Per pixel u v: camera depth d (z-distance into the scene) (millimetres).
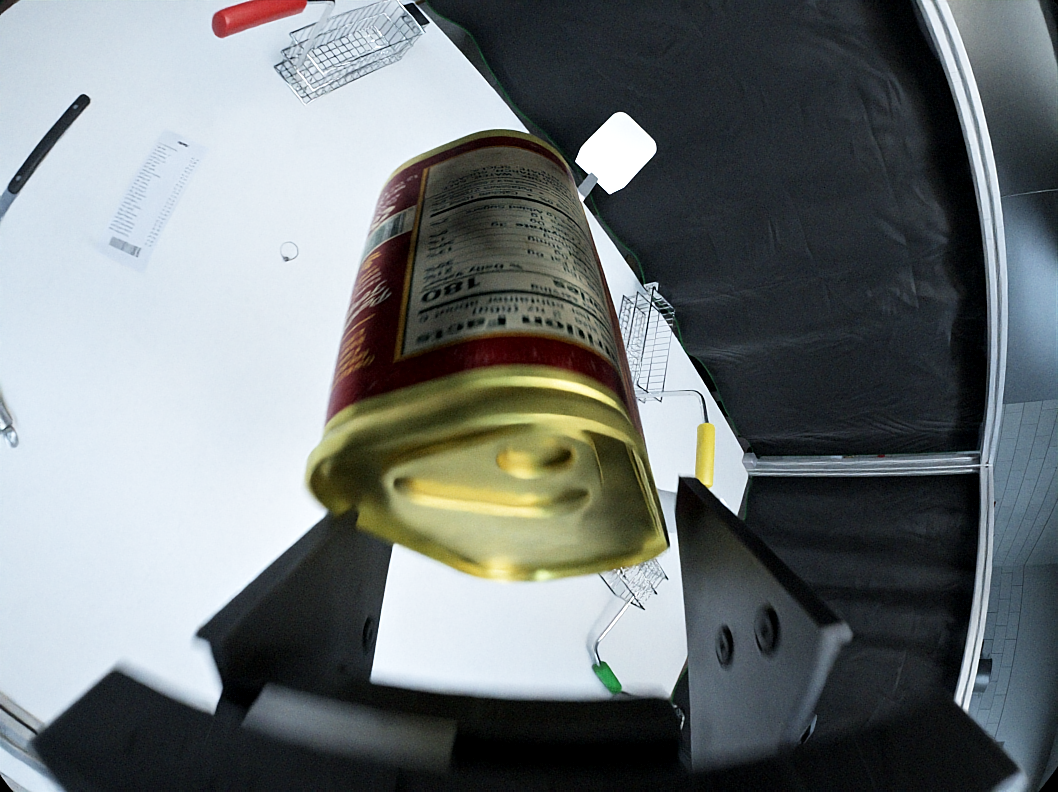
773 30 379
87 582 251
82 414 269
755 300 714
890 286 545
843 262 559
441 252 79
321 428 420
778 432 928
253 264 382
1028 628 1529
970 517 593
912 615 575
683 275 728
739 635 70
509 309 68
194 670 302
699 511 100
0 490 203
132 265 303
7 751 112
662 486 778
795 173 502
